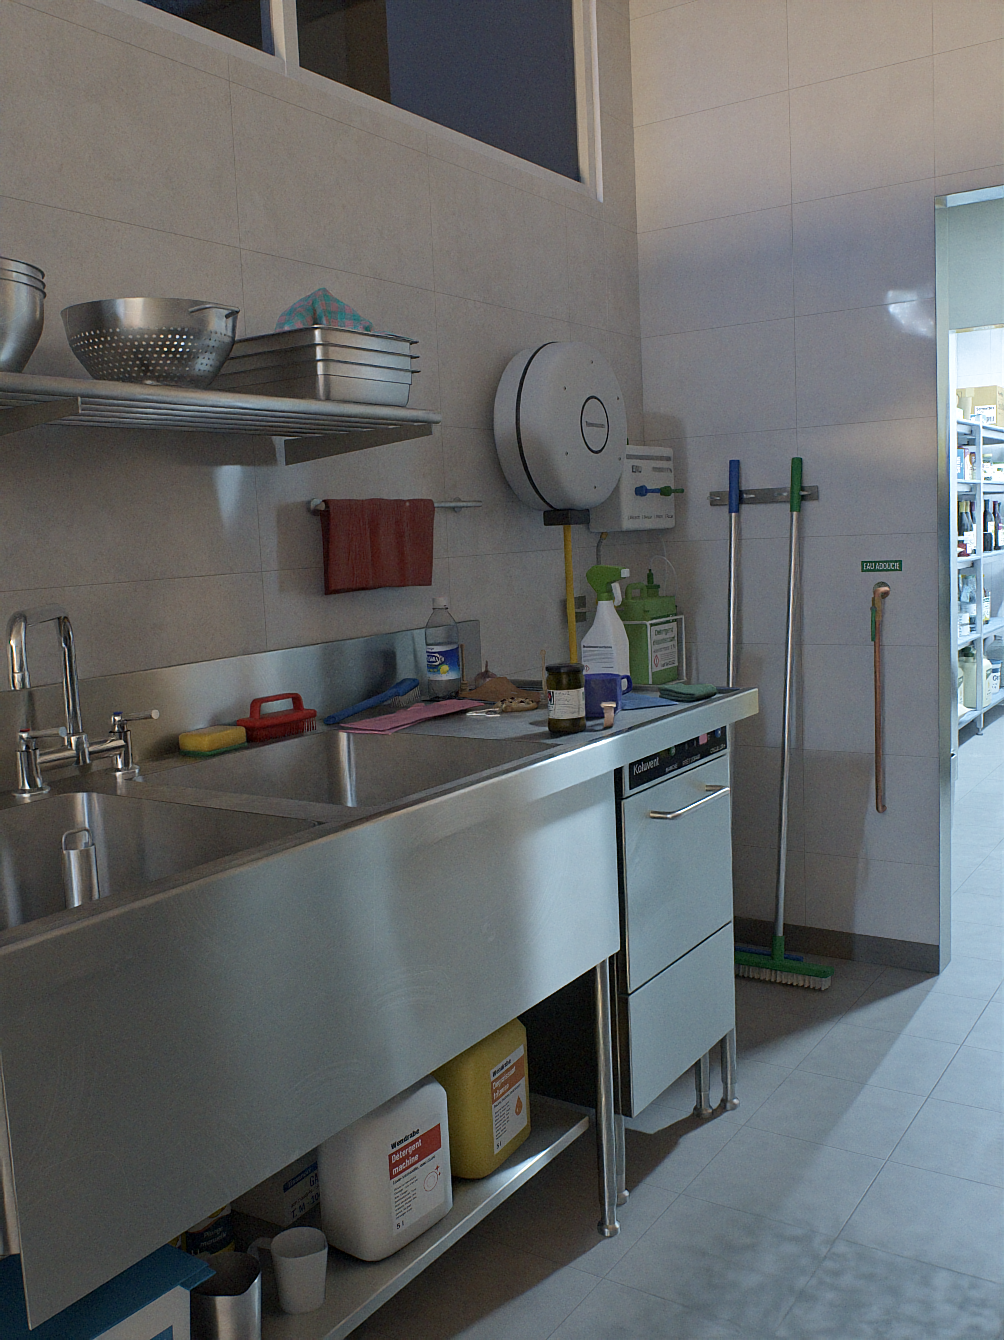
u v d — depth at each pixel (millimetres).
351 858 1449
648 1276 2028
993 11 2935
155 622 2101
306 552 2411
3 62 1826
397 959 1556
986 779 5639
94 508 1989
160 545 2106
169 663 2129
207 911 1261
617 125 3418
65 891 1709
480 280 2882
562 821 1890
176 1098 1255
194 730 2139
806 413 3320
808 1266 2033
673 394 3531
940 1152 2375
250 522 2282
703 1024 2426
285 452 2333
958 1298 1927
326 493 2455
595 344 3344
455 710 2383
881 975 3309
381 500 2501
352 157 2492
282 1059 1384
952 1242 2078
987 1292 1938
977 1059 2771
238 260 2238
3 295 1483
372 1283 1678
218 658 2199
